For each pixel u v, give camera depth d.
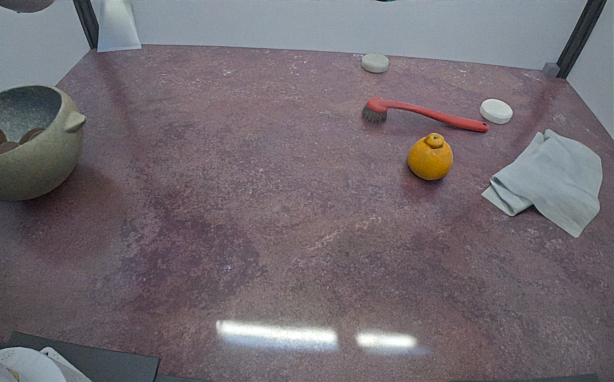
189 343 0.384
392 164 0.588
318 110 0.688
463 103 0.718
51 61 0.717
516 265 0.459
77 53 0.805
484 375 0.363
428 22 0.779
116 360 0.326
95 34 0.825
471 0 0.730
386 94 0.731
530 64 0.827
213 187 0.545
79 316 0.398
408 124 0.664
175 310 0.410
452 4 0.742
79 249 0.462
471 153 0.612
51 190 0.532
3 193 0.425
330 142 0.623
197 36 0.847
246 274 0.445
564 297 0.424
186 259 0.458
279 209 0.518
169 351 0.377
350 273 0.449
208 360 0.373
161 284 0.433
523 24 0.755
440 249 0.476
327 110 0.688
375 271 0.452
